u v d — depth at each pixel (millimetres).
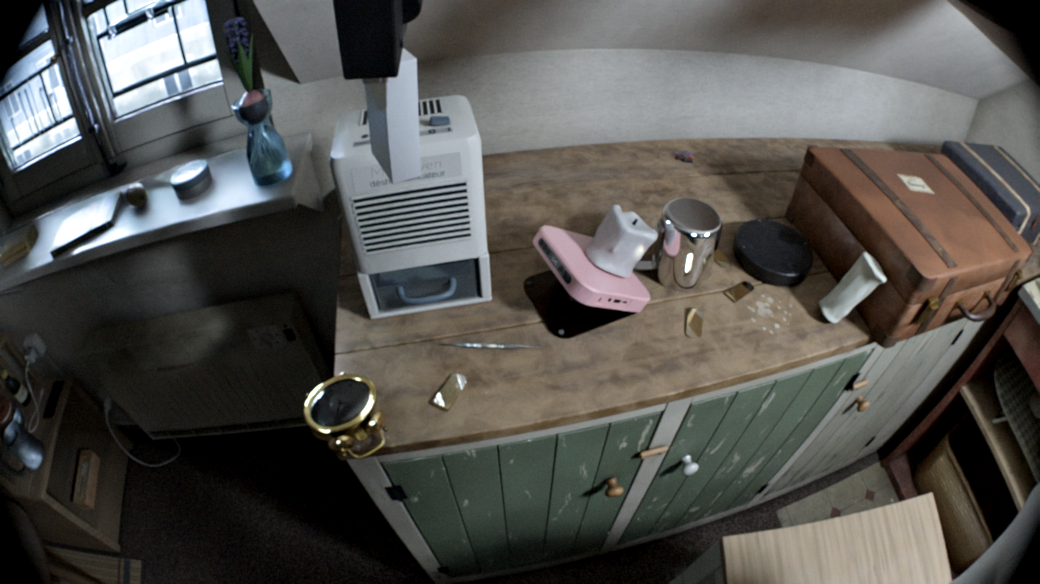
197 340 1007
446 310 708
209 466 1371
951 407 1128
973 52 752
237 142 869
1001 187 768
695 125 1041
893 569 518
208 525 1228
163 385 1080
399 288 657
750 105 1022
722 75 956
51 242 687
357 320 695
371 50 255
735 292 724
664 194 902
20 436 794
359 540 1254
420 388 620
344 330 683
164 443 1408
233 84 800
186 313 1038
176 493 1286
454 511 794
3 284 620
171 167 828
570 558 1194
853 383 827
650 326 687
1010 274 621
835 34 800
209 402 1164
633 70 921
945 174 756
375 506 1330
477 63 856
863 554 547
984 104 1064
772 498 1312
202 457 1390
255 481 1353
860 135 1134
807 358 646
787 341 664
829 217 739
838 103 1047
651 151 1009
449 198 578
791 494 1317
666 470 863
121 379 1028
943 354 932
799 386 757
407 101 343
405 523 800
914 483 1229
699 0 706
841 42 834
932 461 1144
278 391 1186
